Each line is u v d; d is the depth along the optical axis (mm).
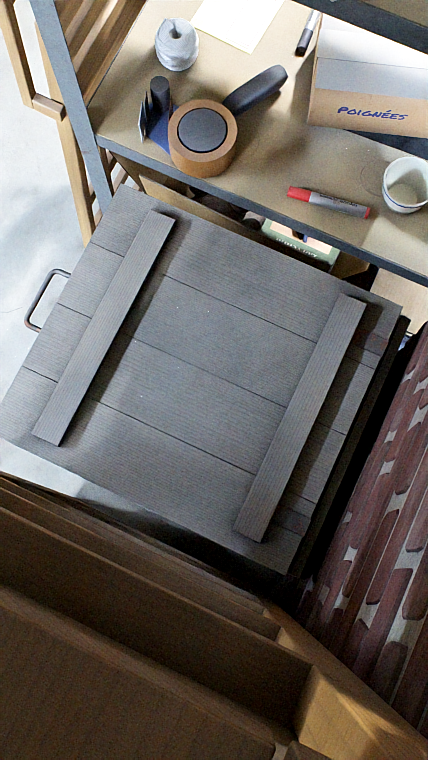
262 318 1182
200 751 160
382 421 1173
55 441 1125
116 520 1638
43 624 169
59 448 1137
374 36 1109
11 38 1043
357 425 1164
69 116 1163
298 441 1124
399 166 1129
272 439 1139
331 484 1144
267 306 1186
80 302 1189
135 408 1150
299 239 1787
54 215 1957
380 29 706
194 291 1192
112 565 463
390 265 1148
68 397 1140
